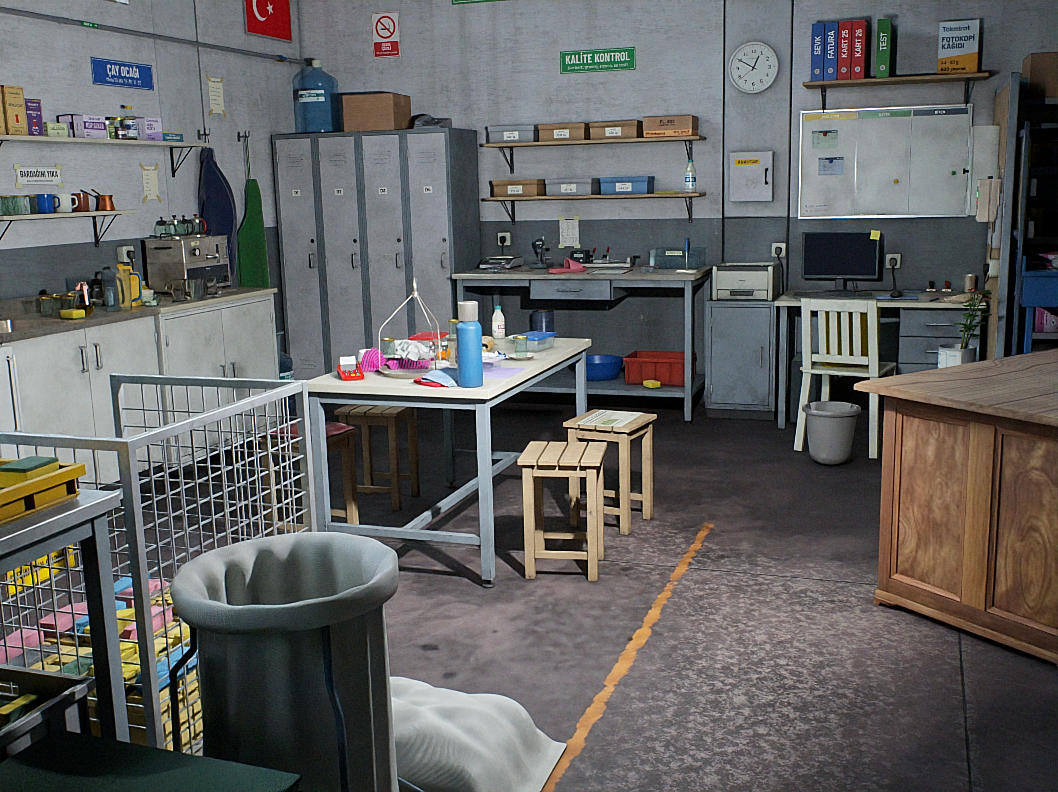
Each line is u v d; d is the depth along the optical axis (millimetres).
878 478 5394
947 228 6609
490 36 7294
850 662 3371
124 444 2292
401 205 7201
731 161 6858
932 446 3560
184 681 2517
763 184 6822
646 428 4738
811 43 6388
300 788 2102
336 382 4128
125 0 6073
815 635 3575
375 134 7165
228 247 6781
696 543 4503
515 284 6838
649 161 7109
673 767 2796
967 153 6483
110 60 5948
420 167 7108
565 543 4545
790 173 6861
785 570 4170
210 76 6787
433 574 4222
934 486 3573
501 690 3243
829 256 6677
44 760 1844
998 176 5691
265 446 4515
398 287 7318
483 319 7686
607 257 7168
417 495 5274
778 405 6489
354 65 7643
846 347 5764
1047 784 2675
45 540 2087
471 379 3940
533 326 7288
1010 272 5719
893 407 3657
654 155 7092
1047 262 5448
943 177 6549
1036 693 3141
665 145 7057
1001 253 5363
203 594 2177
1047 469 3228
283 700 2061
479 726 2692
